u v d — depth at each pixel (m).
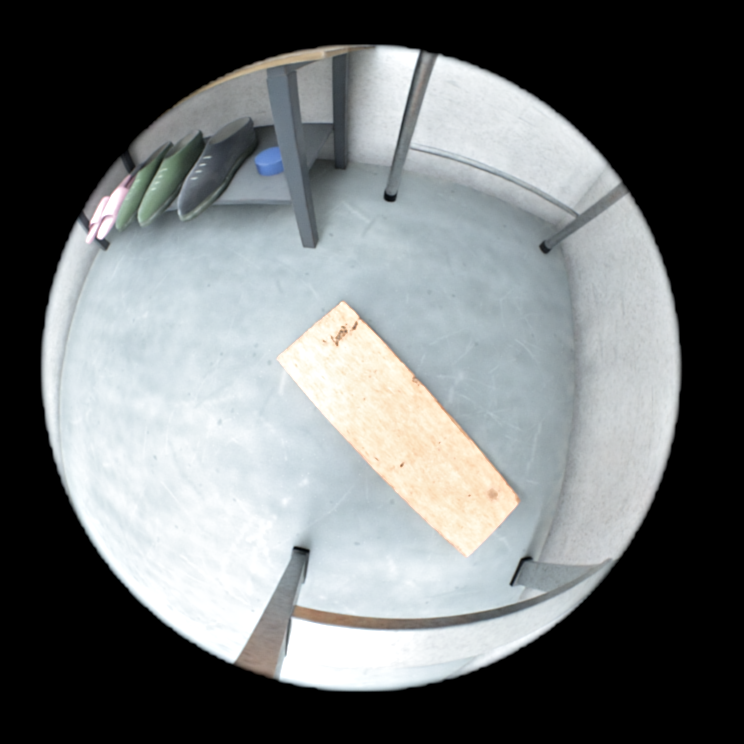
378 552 0.419
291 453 0.449
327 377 0.449
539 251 0.553
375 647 0.132
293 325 0.491
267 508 0.428
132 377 0.458
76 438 0.410
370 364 0.456
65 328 0.438
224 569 0.393
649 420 0.229
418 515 0.435
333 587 0.400
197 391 0.461
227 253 0.517
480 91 0.260
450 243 0.538
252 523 0.420
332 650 0.129
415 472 0.427
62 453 0.383
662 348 0.205
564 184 0.418
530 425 0.471
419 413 0.445
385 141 0.497
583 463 0.399
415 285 0.514
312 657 0.125
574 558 0.295
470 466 0.431
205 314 0.489
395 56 0.207
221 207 0.544
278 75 0.136
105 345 0.467
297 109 0.213
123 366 0.461
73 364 0.450
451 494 0.422
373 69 0.268
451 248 0.536
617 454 0.302
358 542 0.422
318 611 0.155
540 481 0.450
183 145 0.359
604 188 0.298
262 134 0.429
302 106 0.397
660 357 0.213
